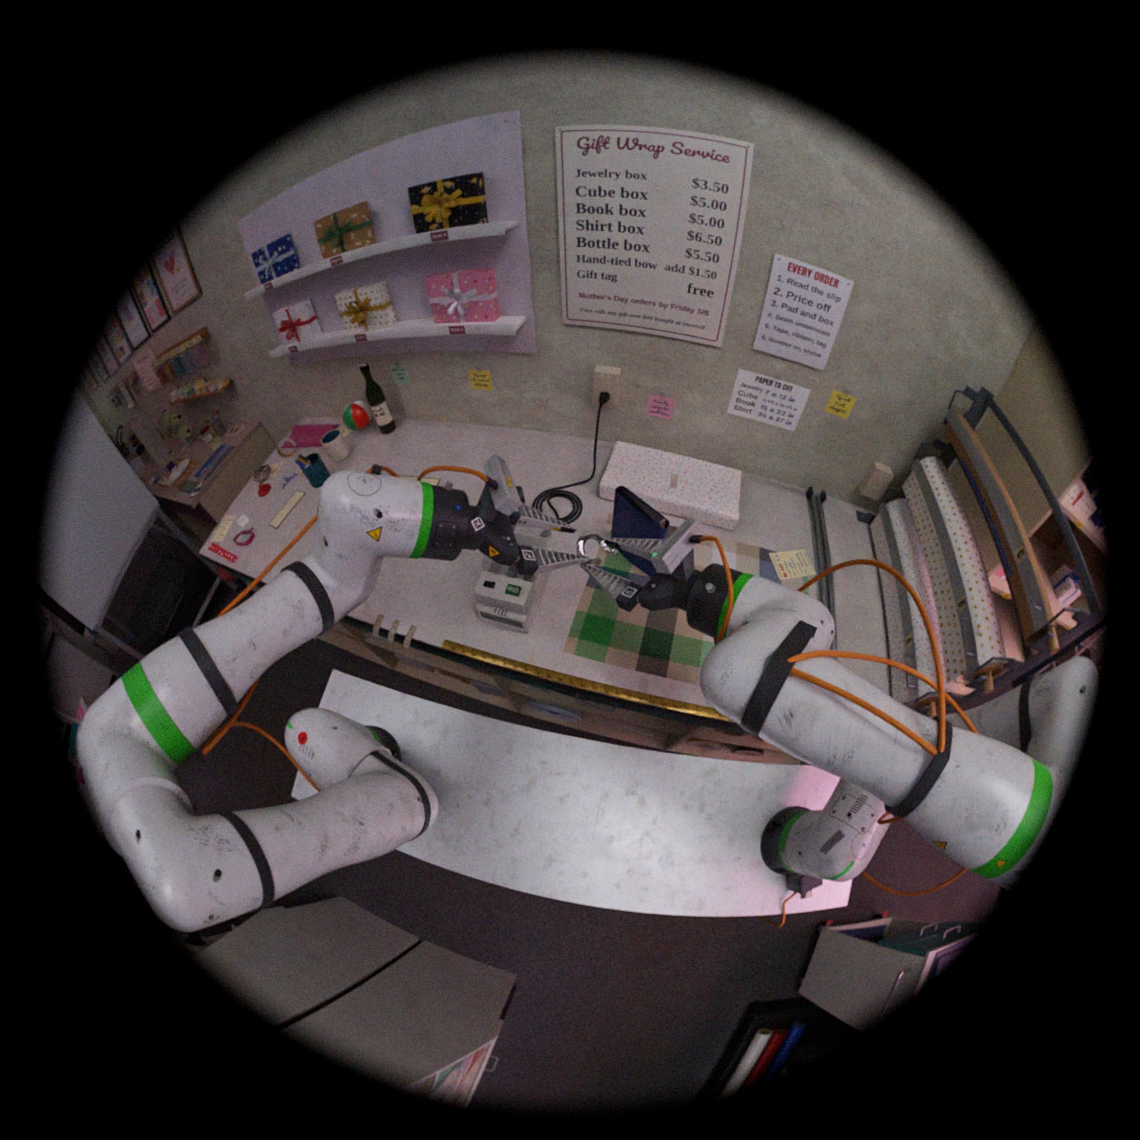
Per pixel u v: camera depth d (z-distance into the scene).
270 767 1.480
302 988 0.446
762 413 0.962
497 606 0.831
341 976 0.606
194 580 1.818
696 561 0.979
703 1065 0.684
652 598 0.561
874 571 0.955
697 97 0.293
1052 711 0.171
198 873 0.143
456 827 0.670
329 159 0.452
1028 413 0.416
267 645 0.375
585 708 1.276
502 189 0.584
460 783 0.718
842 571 0.957
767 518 1.055
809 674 0.294
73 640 1.178
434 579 0.968
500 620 0.861
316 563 0.451
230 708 0.320
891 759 0.236
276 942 0.587
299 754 0.510
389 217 0.654
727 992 0.941
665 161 0.464
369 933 0.975
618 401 1.073
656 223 0.608
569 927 1.182
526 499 1.099
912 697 0.656
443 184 0.546
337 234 0.648
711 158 0.427
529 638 0.883
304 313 0.904
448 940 1.128
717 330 0.801
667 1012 0.915
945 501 0.662
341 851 0.328
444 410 1.279
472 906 1.224
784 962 0.983
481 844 0.653
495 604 0.825
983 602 0.506
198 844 0.165
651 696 0.806
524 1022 0.905
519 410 1.211
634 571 0.967
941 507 0.671
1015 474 0.506
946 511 0.653
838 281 0.565
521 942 1.142
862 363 0.713
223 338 1.049
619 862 0.633
